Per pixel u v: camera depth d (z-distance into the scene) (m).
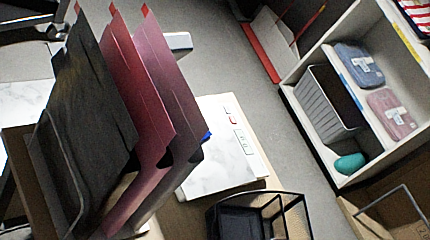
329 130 2.723
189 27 2.929
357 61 2.619
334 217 2.667
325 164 2.731
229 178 1.367
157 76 0.993
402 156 2.680
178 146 0.973
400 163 2.744
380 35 2.707
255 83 2.934
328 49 2.631
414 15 2.279
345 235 2.636
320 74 2.918
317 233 2.559
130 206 1.052
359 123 2.869
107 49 0.992
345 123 2.934
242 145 1.481
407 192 2.395
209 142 1.401
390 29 2.656
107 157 0.914
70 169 1.031
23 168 1.192
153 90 0.883
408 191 2.396
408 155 2.699
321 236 2.561
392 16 2.312
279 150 2.741
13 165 1.188
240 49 3.030
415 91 2.600
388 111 2.515
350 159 2.728
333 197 2.740
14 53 2.310
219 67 2.868
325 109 2.713
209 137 1.410
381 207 2.755
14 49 2.321
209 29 2.999
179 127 0.960
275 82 2.995
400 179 2.664
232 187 1.357
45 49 2.398
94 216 1.025
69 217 1.109
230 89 2.816
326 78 2.988
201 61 2.828
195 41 2.891
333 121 2.684
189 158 1.032
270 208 1.372
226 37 3.030
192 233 1.304
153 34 0.980
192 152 0.939
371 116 2.498
